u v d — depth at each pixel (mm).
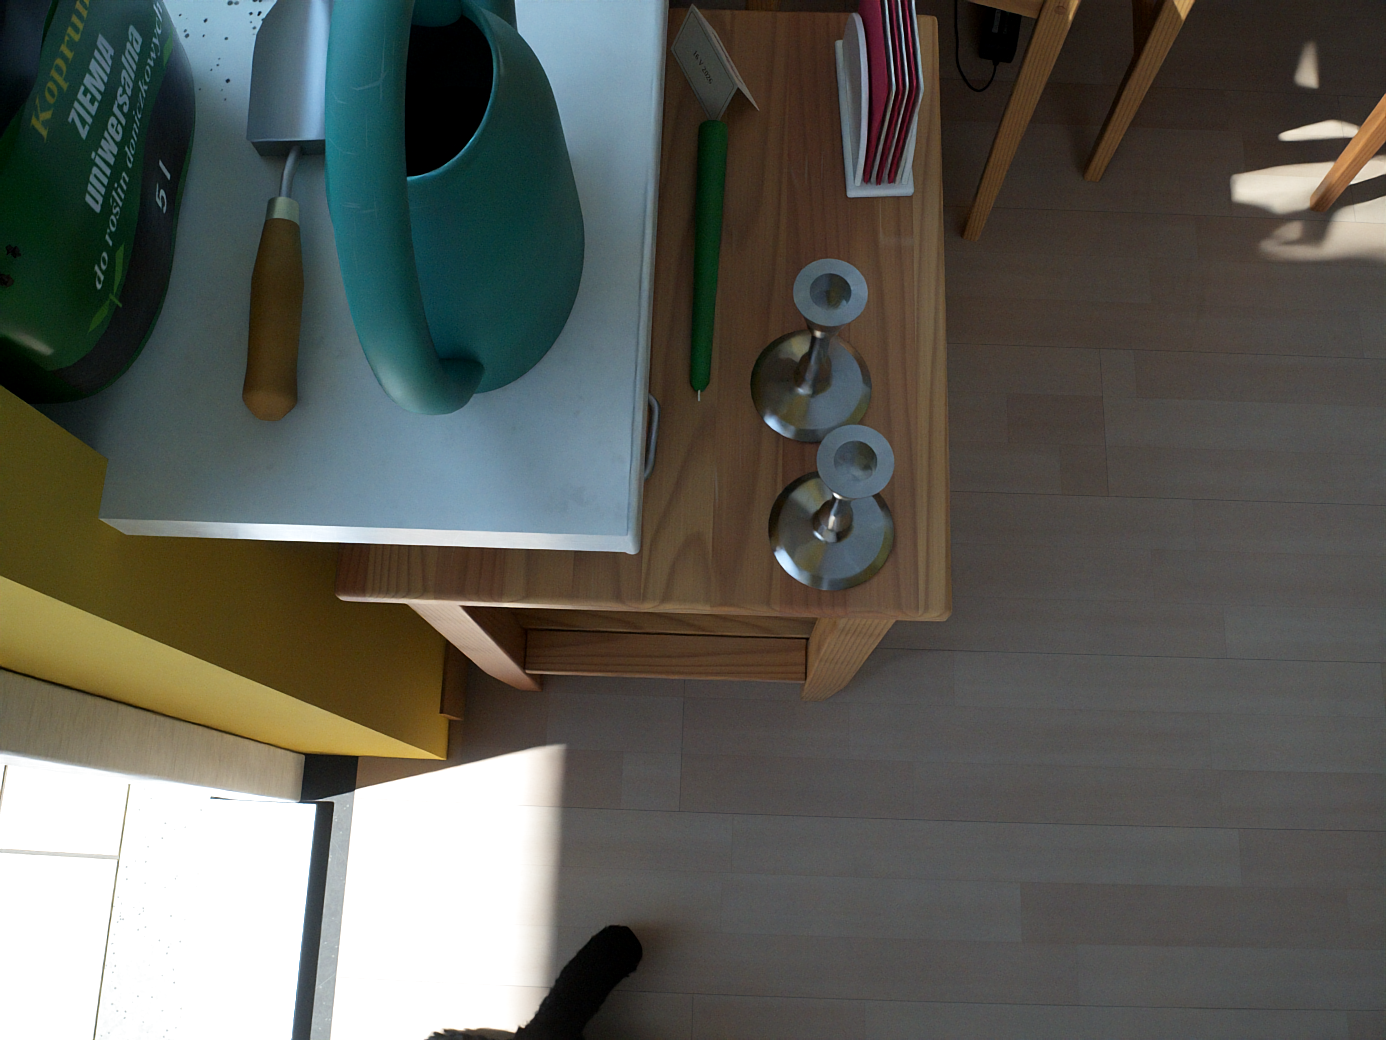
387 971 1301
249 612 771
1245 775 1349
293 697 859
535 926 1313
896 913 1313
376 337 442
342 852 1348
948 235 1535
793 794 1349
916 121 801
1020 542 1425
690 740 1366
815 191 856
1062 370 1484
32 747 805
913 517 790
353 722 1008
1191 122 1578
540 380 593
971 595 1408
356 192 405
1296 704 1370
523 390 591
